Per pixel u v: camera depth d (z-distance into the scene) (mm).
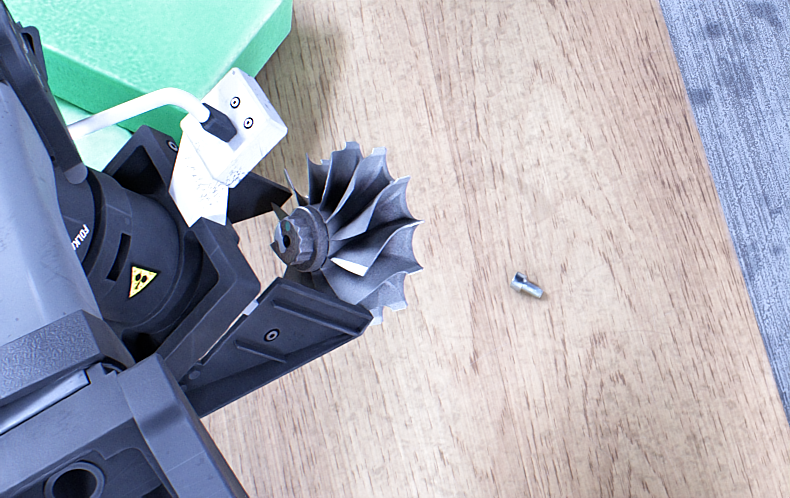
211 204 753
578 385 985
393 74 1086
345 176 854
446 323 1004
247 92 740
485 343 998
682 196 1041
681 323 1002
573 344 997
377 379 988
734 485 955
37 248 531
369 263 817
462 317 1006
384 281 828
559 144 1059
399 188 841
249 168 744
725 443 967
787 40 2174
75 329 491
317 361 994
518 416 976
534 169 1051
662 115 1067
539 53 1091
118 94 1005
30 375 480
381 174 849
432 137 1064
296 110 1075
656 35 1095
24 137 585
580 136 1062
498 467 962
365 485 958
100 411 473
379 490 956
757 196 2071
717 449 965
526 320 1004
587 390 983
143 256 733
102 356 487
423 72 1086
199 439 470
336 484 958
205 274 763
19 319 508
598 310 1007
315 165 863
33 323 505
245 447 969
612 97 1074
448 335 1001
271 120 734
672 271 1017
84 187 706
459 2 1111
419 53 1093
